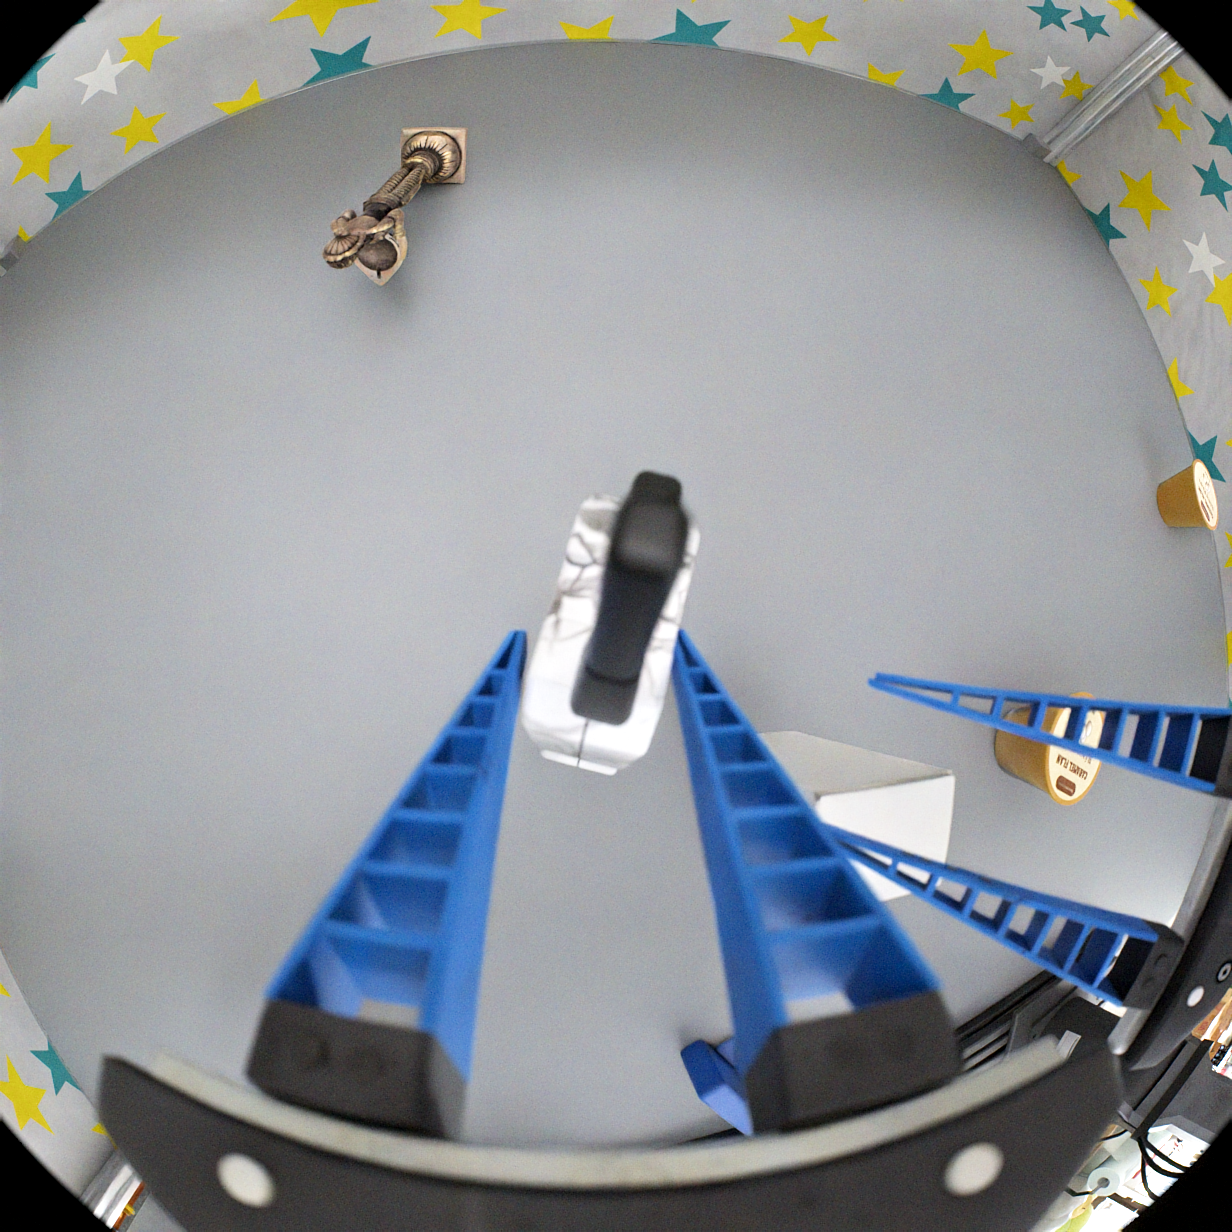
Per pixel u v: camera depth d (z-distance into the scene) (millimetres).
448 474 289
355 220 232
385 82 305
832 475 318
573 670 126
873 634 313
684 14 303
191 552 265
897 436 327
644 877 285
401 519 284
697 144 332
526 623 288
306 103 295
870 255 341
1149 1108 113
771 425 315
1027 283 370
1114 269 413
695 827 291
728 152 335
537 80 322
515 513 292
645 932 283
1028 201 394
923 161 369
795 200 337
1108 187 356
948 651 320
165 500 264
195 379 272
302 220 288
